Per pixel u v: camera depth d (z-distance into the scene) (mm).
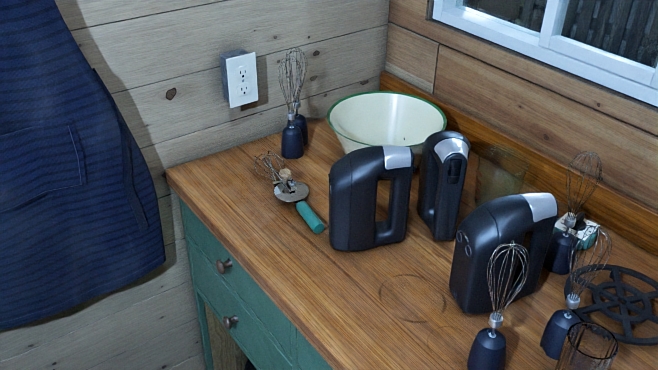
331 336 950
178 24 1210
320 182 1307
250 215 1207
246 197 1258
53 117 1062
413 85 1533
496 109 1344
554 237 1058
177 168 1347
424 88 1515
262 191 1277
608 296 1000
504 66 1287
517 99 1287
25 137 1057
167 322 1573
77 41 1108
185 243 1485
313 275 1065
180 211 1430
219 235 1179
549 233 941
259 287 1155
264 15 1318
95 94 1101
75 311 1384
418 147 1235
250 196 1261
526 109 1276
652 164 1086
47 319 1350
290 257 1104
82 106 1090
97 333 1452
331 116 1329
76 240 1249
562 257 1053
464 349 931
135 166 1222
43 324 1349
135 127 1259
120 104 1216
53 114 1059
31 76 1004
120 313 1465
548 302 1016
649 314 966
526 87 1258
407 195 1068
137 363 1577
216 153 1402
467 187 1297
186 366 1695
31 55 987
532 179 1298
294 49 1408
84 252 1274
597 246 1139
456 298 994
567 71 1194
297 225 1182
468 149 1077
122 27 1146
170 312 1562
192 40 1244
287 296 1021
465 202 1252
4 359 1331
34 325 1337
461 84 1407
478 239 904
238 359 1783
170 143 1327
